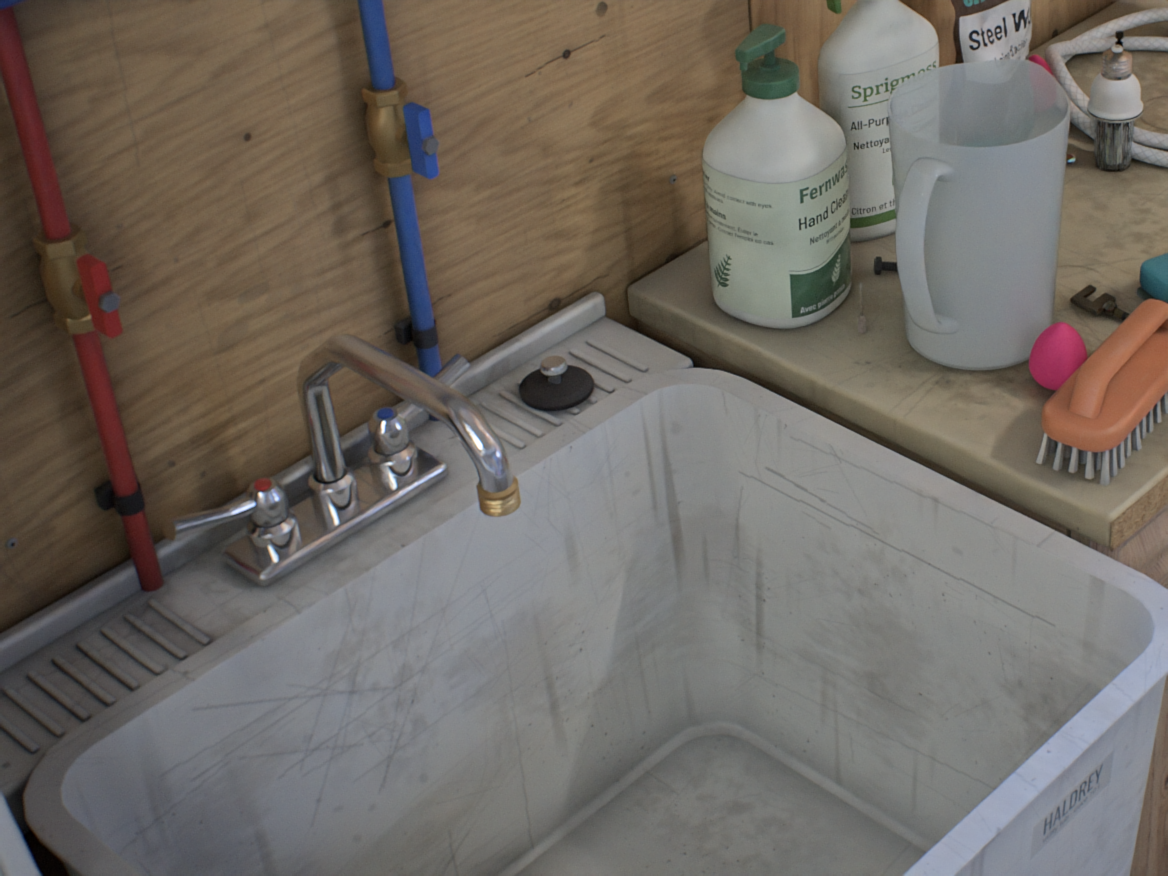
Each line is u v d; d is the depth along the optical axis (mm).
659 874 1655
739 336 1692
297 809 1474
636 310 1762
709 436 1658
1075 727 1319
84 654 1403
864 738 1678
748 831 1690
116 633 1416
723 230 1666
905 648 1603
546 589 1604
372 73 1458
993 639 1533
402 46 1494
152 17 1332
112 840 1356
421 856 1582
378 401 1591
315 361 1415
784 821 1698
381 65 1454
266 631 1411
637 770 1745
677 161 1760
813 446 1585
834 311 1719
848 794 1717
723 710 1782
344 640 1463
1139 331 1552
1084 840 1390
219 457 1492
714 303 1733
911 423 1592
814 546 1629
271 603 1441
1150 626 1407
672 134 1744
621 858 1670
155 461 1451
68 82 1302
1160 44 2088
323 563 1475
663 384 1639
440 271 1595
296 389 1526
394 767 1534
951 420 1591
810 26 1833
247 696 1411
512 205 1630
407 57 1501
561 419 1611
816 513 1612
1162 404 1587
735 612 1728
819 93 1749
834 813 1704
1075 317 1703
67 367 1371
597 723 1694
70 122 1313
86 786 1328
